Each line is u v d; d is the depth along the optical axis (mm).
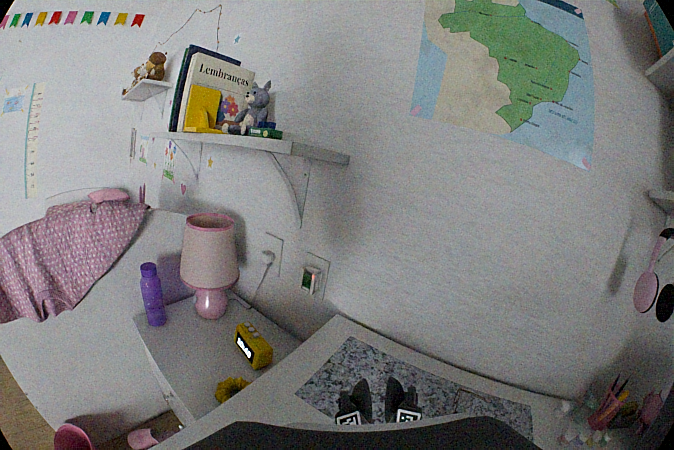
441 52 395
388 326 550
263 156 687
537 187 345
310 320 677
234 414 271
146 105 1338
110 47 1068
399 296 527
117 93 1366
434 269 478
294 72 591
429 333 498
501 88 348
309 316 677
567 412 248
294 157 626
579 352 294
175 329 565
